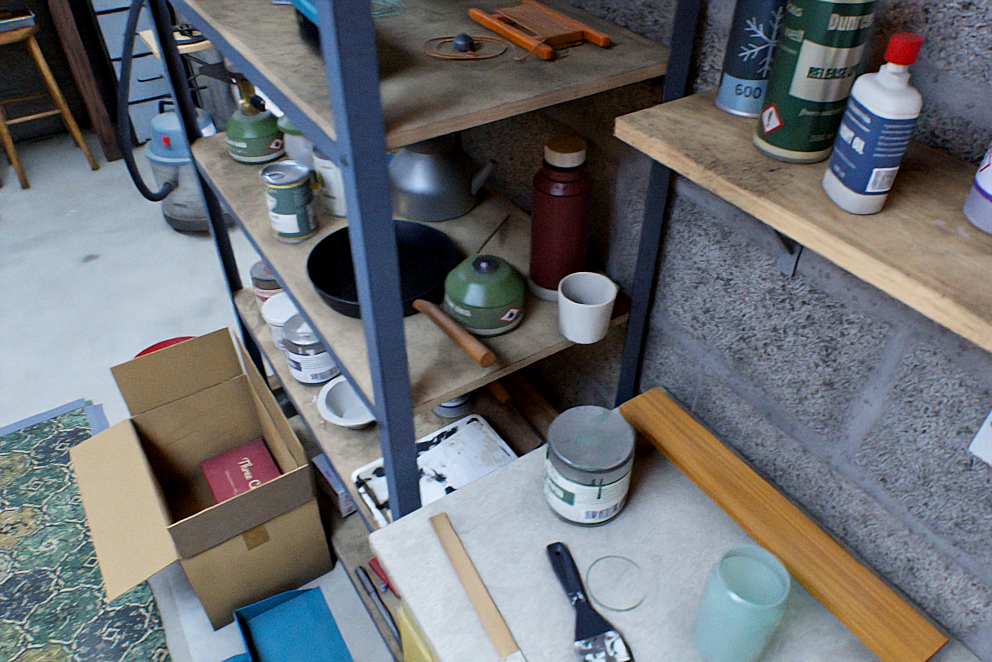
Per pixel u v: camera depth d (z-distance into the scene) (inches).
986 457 27.18
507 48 33.37
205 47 101.72
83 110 142.95
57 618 66.03
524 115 47.38
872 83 20.88
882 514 33.86
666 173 36.32
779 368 36.15
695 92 34.49
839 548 34.44
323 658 63.39
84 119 143.91
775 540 34.76
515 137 49.21
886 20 25.86
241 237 114.33
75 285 104.63
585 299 40.49
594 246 45.90
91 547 71.64
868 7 21.73
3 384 89.25
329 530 68.94
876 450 32.85
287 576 66.78
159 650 63.83
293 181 44.02
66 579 68.99
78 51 121.02
